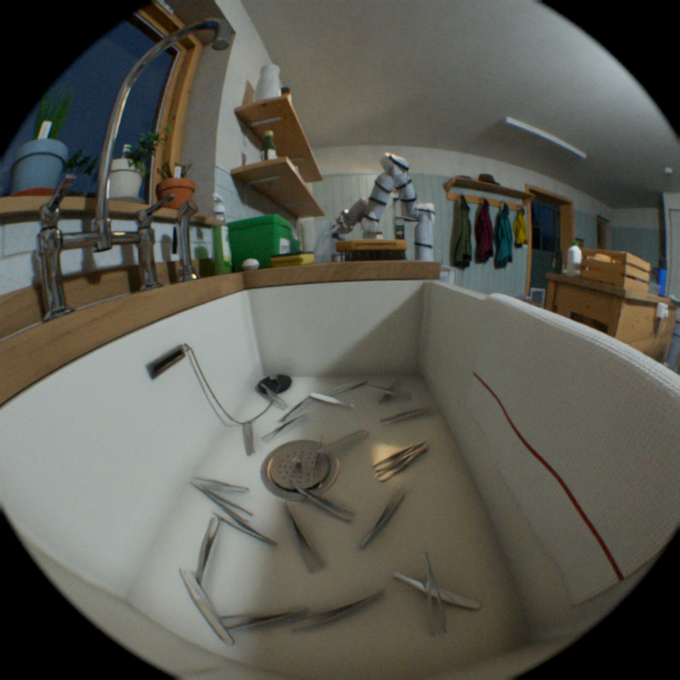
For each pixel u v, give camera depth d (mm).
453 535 159
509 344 181
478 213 2182
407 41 500
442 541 155
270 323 490
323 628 77
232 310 412
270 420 376
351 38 510
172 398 233
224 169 567
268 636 61
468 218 2082
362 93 1075
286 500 222
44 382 66
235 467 266
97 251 181
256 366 510
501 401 188
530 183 1943
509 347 181
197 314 302
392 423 358
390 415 379
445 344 362
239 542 158
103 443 116
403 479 247
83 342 116
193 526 163
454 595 91
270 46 508
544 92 529
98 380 127
